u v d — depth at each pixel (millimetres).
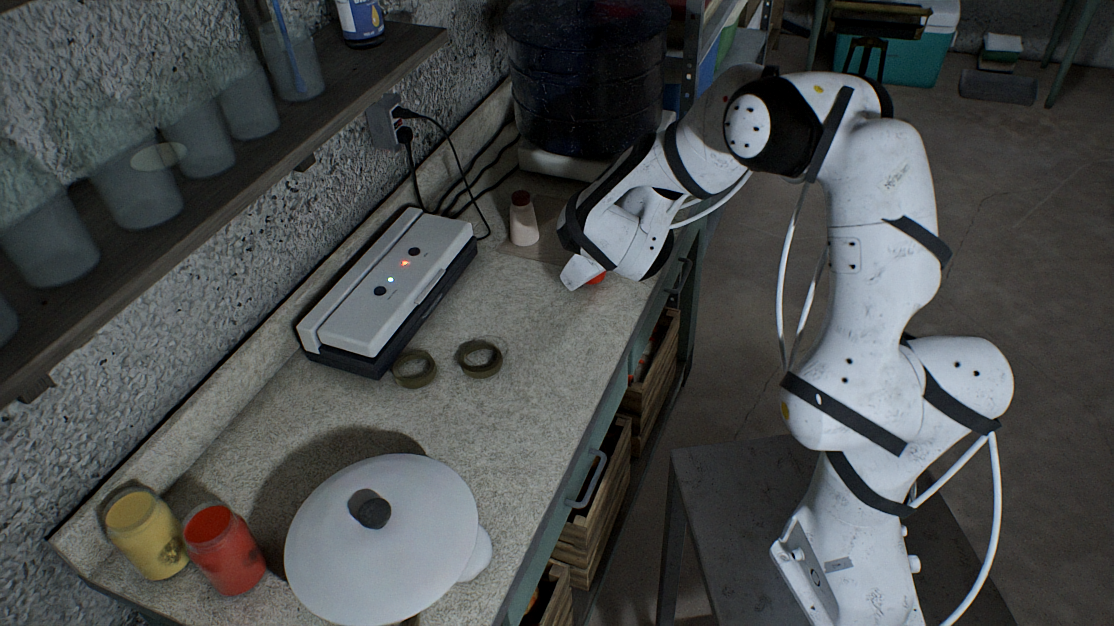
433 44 1199
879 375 777
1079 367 2364
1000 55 3713
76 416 1017
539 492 1113
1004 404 809
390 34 1216
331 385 1293
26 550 991
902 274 767
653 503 2079
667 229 1182
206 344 1207
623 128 1591
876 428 783
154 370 1120
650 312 1504
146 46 990
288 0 1206
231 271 1221
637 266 1166
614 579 1920
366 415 1240
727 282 2747
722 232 2970
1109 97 3601
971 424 807
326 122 1006
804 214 3030
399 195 1559
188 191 896
